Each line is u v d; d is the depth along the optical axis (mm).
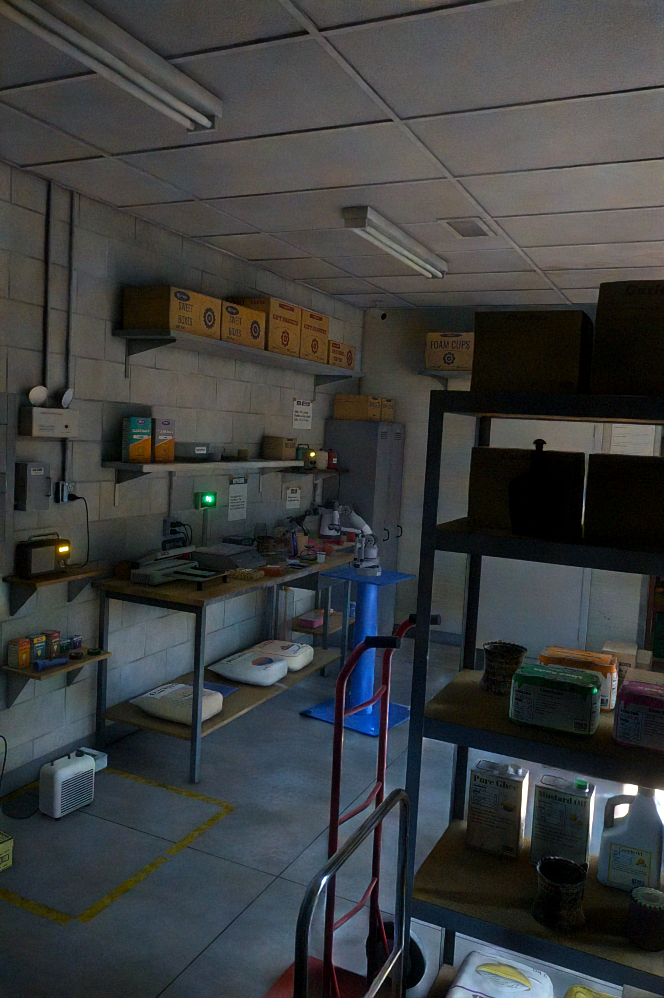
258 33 2096
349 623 5883
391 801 1734
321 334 5279
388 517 6381
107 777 3789
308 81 2367
